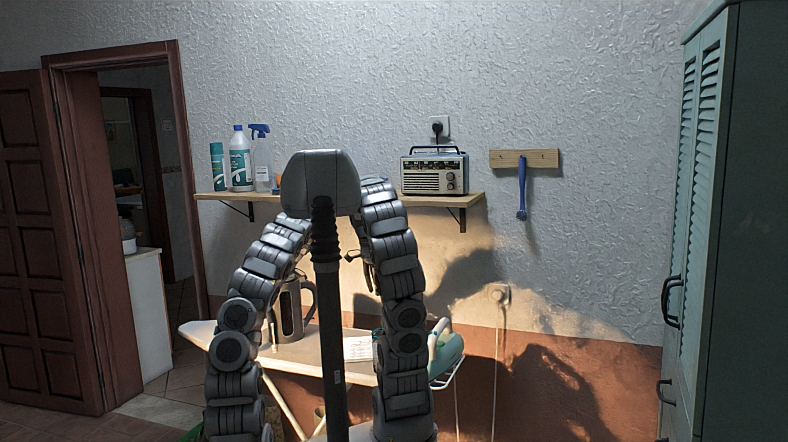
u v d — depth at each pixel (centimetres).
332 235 108.3
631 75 172.3
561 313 197.2
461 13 189.3
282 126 228.2
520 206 192.7
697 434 117.3
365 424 143.4
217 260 258.2
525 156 189.2
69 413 316.1
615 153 178.9
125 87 506.8
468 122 196.3
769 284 105.9
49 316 304.0
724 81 102.1
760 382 110.1
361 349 183.6
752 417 112.1
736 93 101.6
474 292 209.1
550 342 201.1
